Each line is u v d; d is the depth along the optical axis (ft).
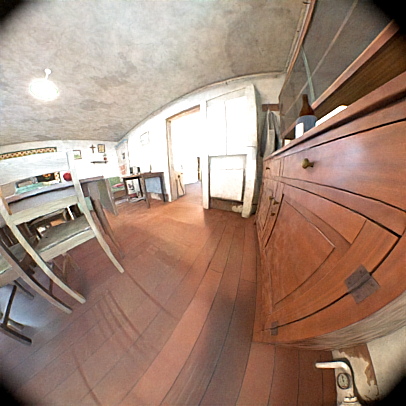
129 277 1.657
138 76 2.060
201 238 3.155
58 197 0.857
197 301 1.318
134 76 1.995
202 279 1.768
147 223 4.147
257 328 0.747
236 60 1.600
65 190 0.961
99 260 1.899
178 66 1.974
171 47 1.126
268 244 1.609
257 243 2.668
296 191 0.891
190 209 5.662
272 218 1.664
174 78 2.597
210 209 5.558
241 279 1.667
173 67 1.994
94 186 1.440
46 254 0.512
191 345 0.643
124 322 0.792
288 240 0.932
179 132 9.629
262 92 2.360
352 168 0.198
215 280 1.725
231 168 4.427
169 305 1.226
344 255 0.207
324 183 0.446
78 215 2.328
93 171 7.072
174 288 1.561
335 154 0.307
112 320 0.752
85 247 2.218
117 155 9.093
